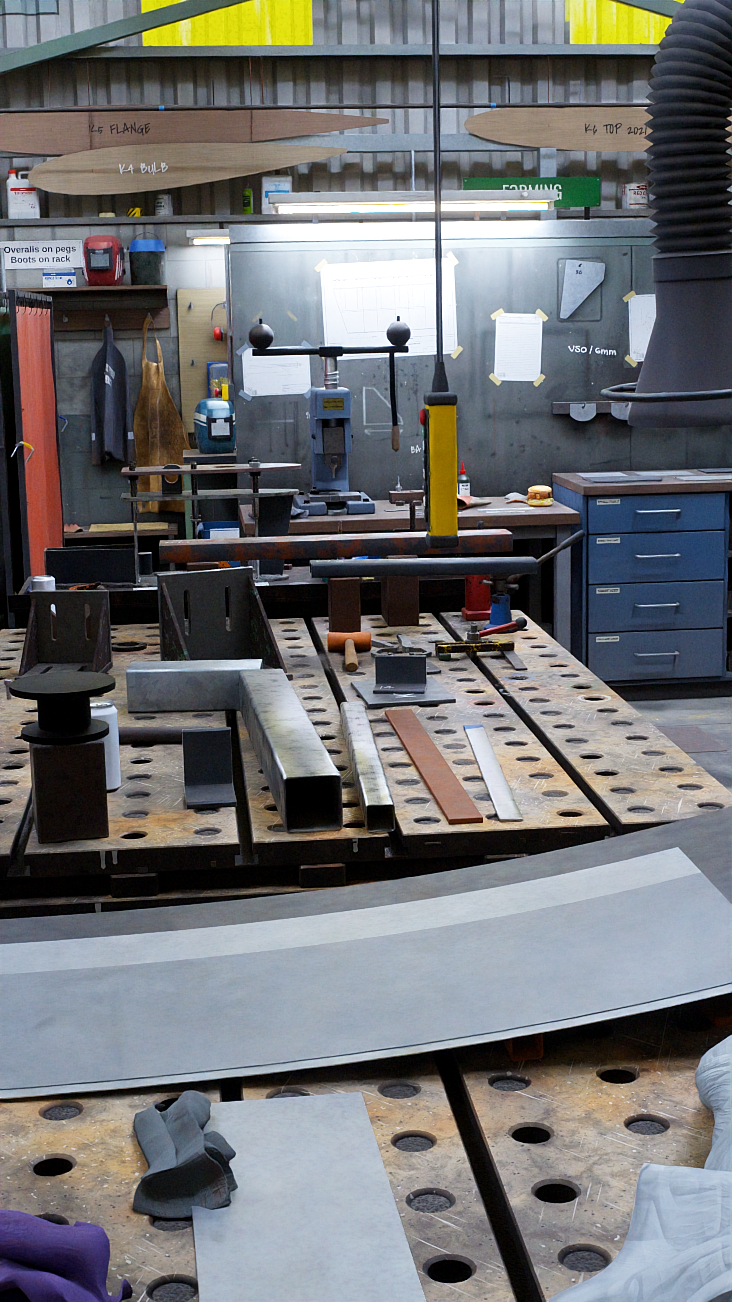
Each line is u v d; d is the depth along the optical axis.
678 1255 1.432
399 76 10.398
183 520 10.520
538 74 10.441
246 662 3.881
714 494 7.265
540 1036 2.005
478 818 2.958
